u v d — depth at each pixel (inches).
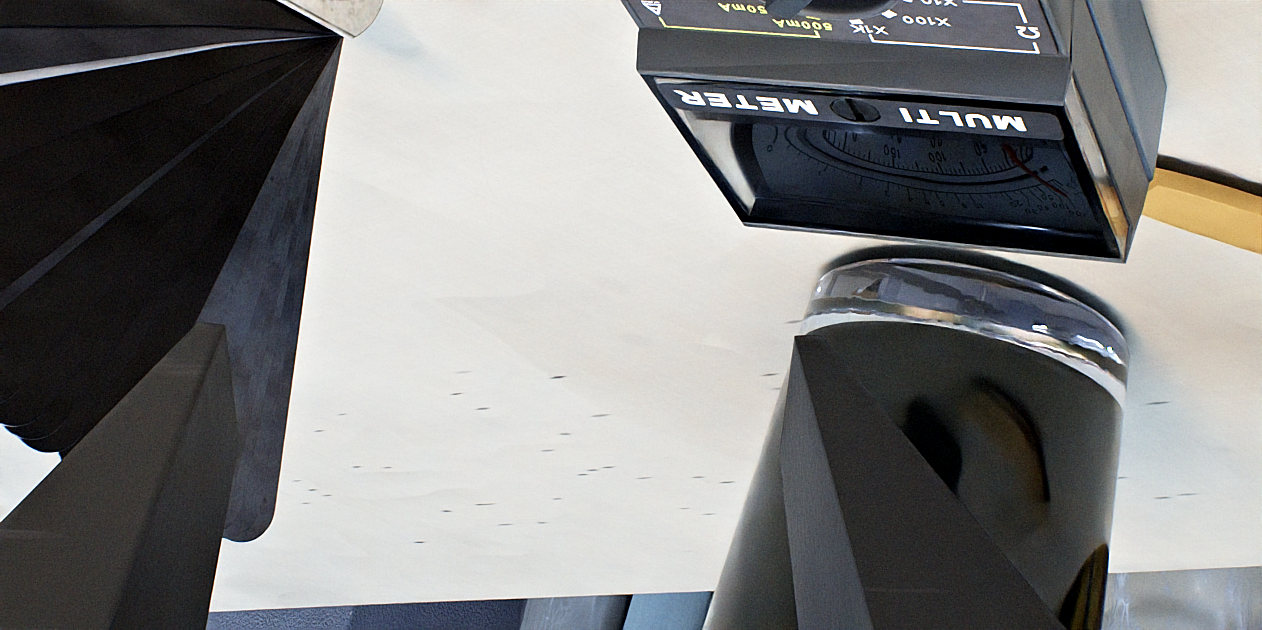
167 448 5.15
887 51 13.97
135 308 15.77
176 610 5.29
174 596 5.26
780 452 5.79
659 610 139.66
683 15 14.27
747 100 14.57
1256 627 117.41
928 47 13.88
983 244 15.69
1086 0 13.71
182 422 5.22
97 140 15.59
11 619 4.73
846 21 13.84
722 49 14.35
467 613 155.44
